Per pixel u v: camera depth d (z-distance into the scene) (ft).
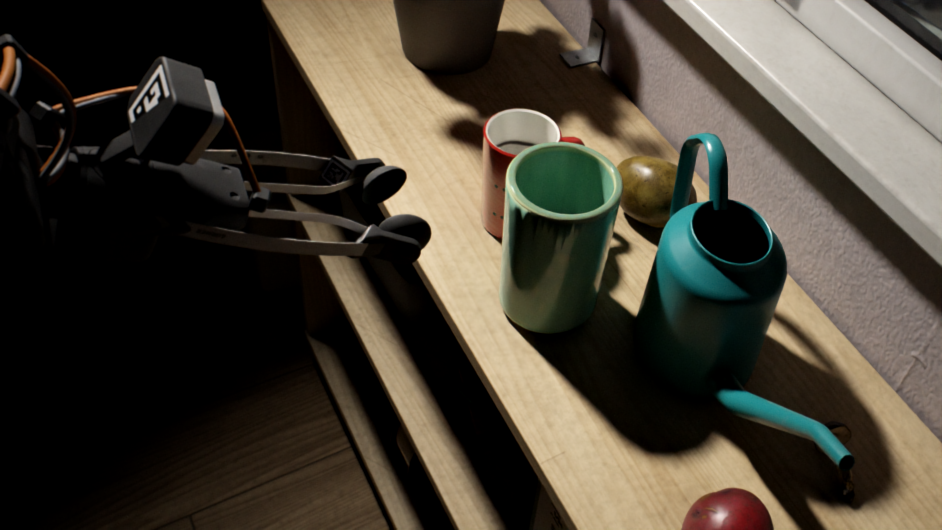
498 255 2.916
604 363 2.689
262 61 7.186
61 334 5.078
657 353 2.611
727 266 2.389
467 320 2.700
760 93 2.795
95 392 4.869
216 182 1.914
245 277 5.625
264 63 7.173
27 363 4.909
